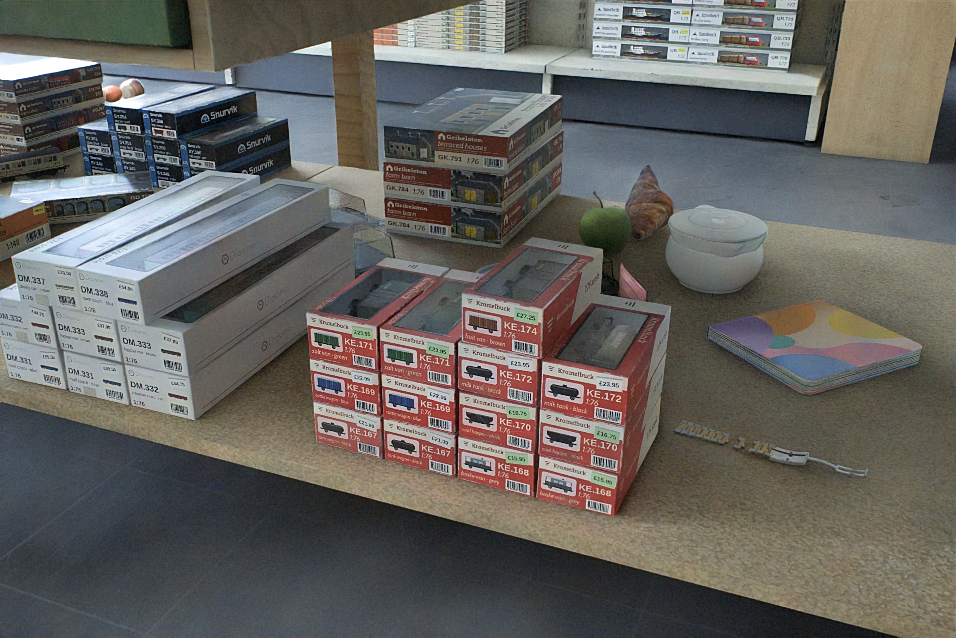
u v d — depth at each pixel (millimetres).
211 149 1532
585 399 744
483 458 810
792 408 948
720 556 737
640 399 783
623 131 2843
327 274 1118
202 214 1039
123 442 1241
